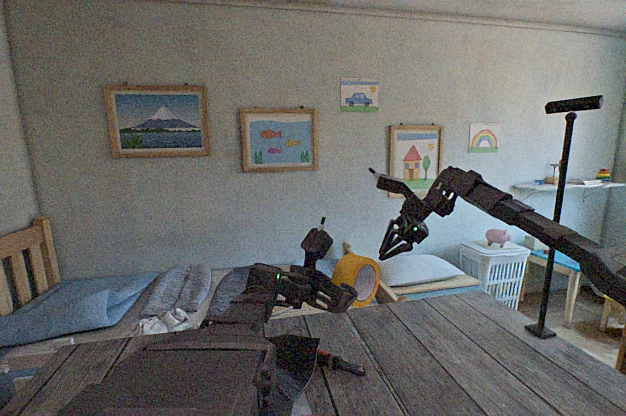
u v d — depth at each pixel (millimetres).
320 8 1893
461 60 2151
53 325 1233
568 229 402
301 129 2015
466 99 2215
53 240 1853
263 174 2031
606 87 2437
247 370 175
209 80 1858
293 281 505
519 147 2380
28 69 1666
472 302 1132
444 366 798
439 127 2195
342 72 2005
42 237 1748
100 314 1292
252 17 1838
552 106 830
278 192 2073
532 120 2358
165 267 2018
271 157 2012
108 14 1691
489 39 2162
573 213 2614
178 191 1945
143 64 1772
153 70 1788
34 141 1736
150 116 1824
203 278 1764
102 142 1806
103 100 1766
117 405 143
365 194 2199
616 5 1913
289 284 499
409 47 2061
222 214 2027
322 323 1017
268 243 2127
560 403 671
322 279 539
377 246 2297
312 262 532
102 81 1747
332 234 2207
